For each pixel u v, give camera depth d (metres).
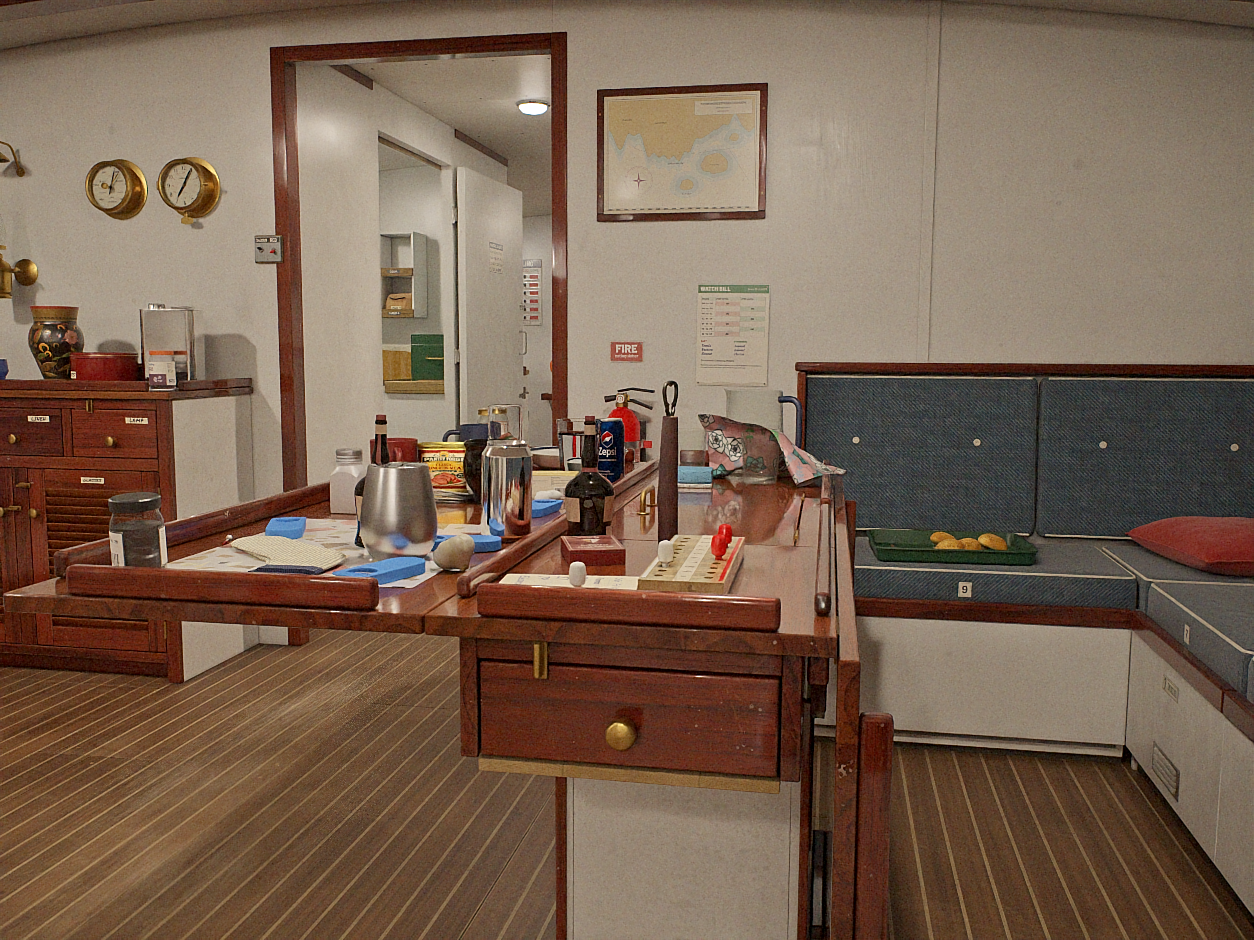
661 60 3.154
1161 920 1.875
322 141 3.810
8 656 3.340
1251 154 2.890
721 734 0.974
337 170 3.931
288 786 2.432
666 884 1.411
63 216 3.572
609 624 0.971
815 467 1.969
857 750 0.941
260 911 1.892
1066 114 2.965
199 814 2.284
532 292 8.299
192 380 3.179
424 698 3.047
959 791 2.420
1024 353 3.053
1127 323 2.993
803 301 3.152
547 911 1.896
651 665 0.979
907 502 3.051
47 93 3.535
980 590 2.605
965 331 3.076
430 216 6.022
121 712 2.919
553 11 3.197
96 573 1.066
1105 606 2.555
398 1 3.282
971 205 3.036
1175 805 2.185
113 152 3.513
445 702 3.013
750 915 1.394
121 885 1.981
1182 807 2.142
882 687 2.651
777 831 1.375
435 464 1.843
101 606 1.066
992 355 3.069
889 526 3.061
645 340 3.252
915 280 3.087
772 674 0.959
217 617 1.043
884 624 2.633
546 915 1.883
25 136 3.567
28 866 2.052
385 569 1.138
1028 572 2.590
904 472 3.054
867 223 3.094
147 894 1.949
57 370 3.303
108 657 3.204
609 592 0.971
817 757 2.619
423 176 6.005
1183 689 2.154
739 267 3.176
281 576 1.031
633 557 1.282
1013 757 2.624
